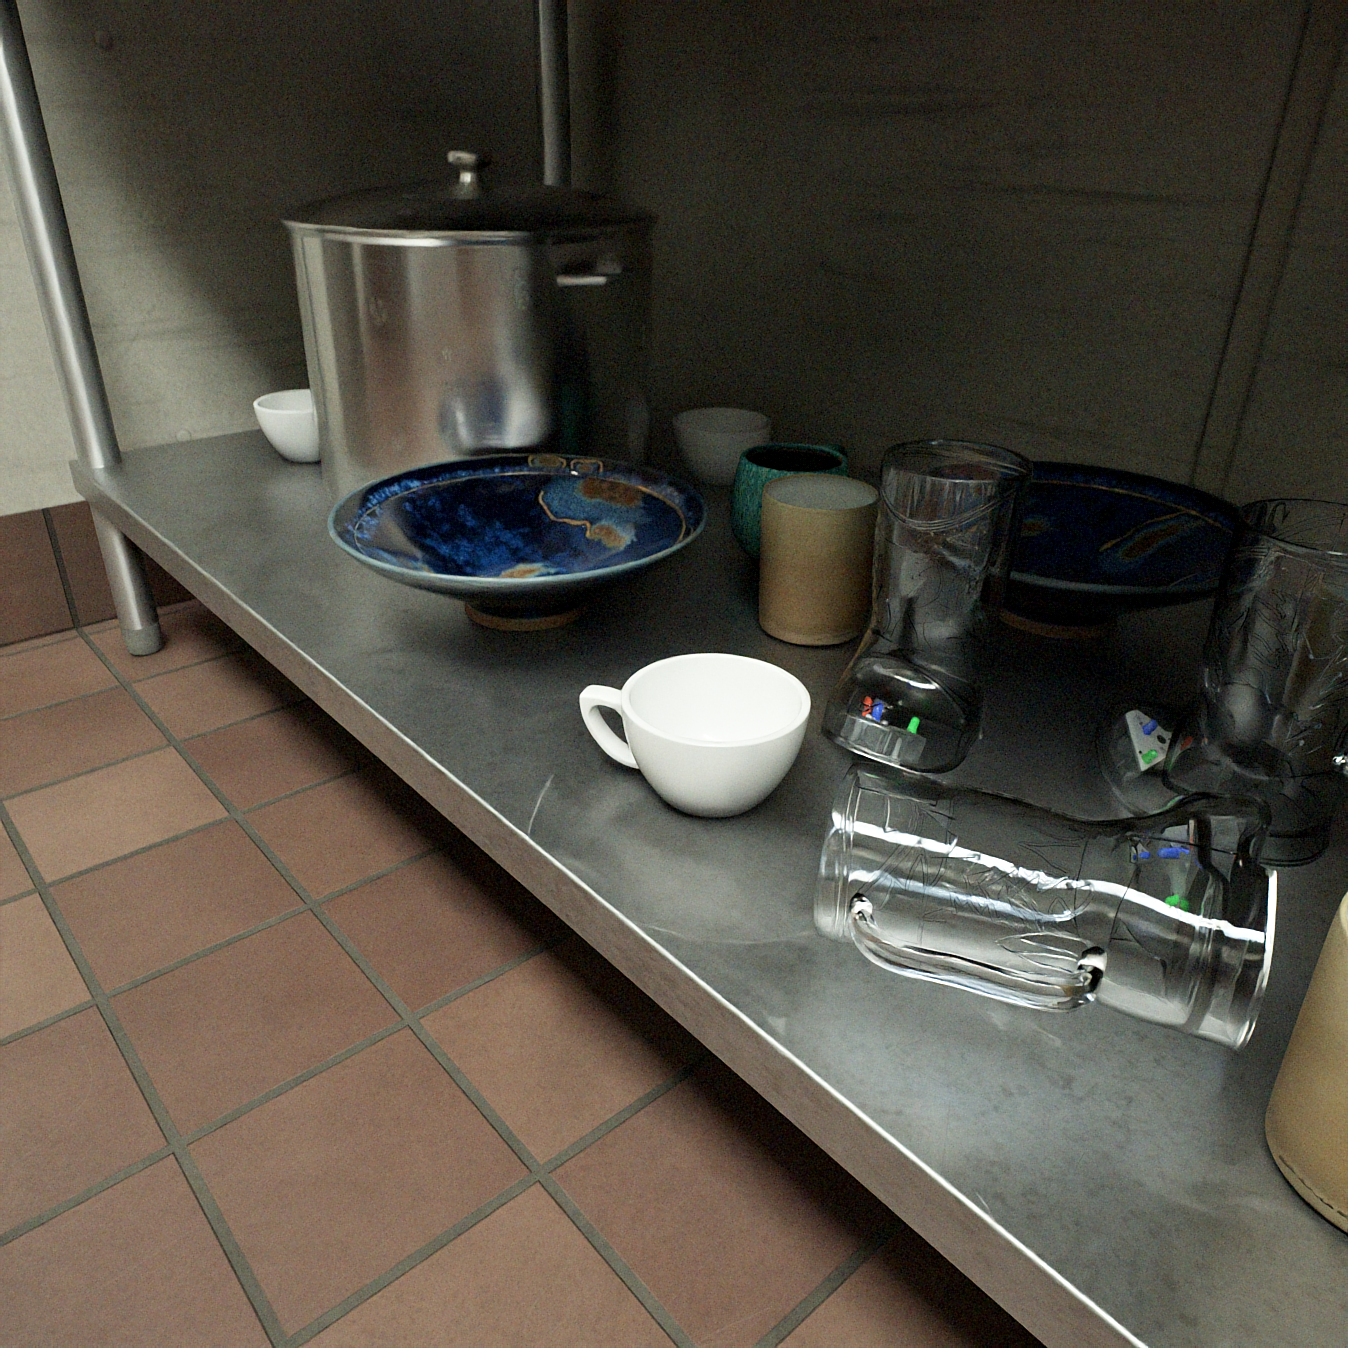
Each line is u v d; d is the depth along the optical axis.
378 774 0.993
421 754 0.621
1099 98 0.882
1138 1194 0.372
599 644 0.748
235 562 0.872
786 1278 0.570
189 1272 0.568
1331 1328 0.331
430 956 0.782
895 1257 0.581
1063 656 0.740
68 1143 0.638
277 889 0.846
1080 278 0.938
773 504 0.715
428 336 0.845
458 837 0.909
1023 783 0.599
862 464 1.188
